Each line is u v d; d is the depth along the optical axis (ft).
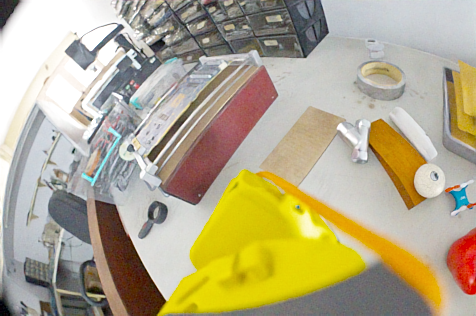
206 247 0.207
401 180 0.582
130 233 1.160
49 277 2.113
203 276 0.170
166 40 2.101
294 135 0.972
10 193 1.284
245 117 1.029
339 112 0.943
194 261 0.209
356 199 0.705
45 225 2.711
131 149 0.853
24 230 1.950
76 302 2.861
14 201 1.604
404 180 0.576
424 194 0.468
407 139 0.712
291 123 1.035
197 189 0.960
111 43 4.641
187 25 1.588
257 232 0.204
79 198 1.611
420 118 0.719
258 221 0.203
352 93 0.969
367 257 0.574
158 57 2.742
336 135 0.885
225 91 0.882
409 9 0.688
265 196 0.203
